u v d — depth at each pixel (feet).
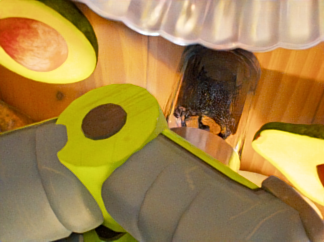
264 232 0.200
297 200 0.214
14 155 0.253
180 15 1.074
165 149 0.238
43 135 0.256
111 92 0.266
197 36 1.054
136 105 0.255
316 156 1.197
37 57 1.112
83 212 0.253
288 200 0.215
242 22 1.045
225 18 1.064
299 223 0.208
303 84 1.206
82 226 0.260
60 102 1.452
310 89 1.212
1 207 0.250
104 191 0.245
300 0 1.028
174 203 0.218
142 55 1.258
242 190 0.216
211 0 1.070
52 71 1.203
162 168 0.231
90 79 1.359
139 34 1.214
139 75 1.307
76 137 0.252
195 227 0.210
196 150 0.240
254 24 1.046
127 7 1.062
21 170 0.249
